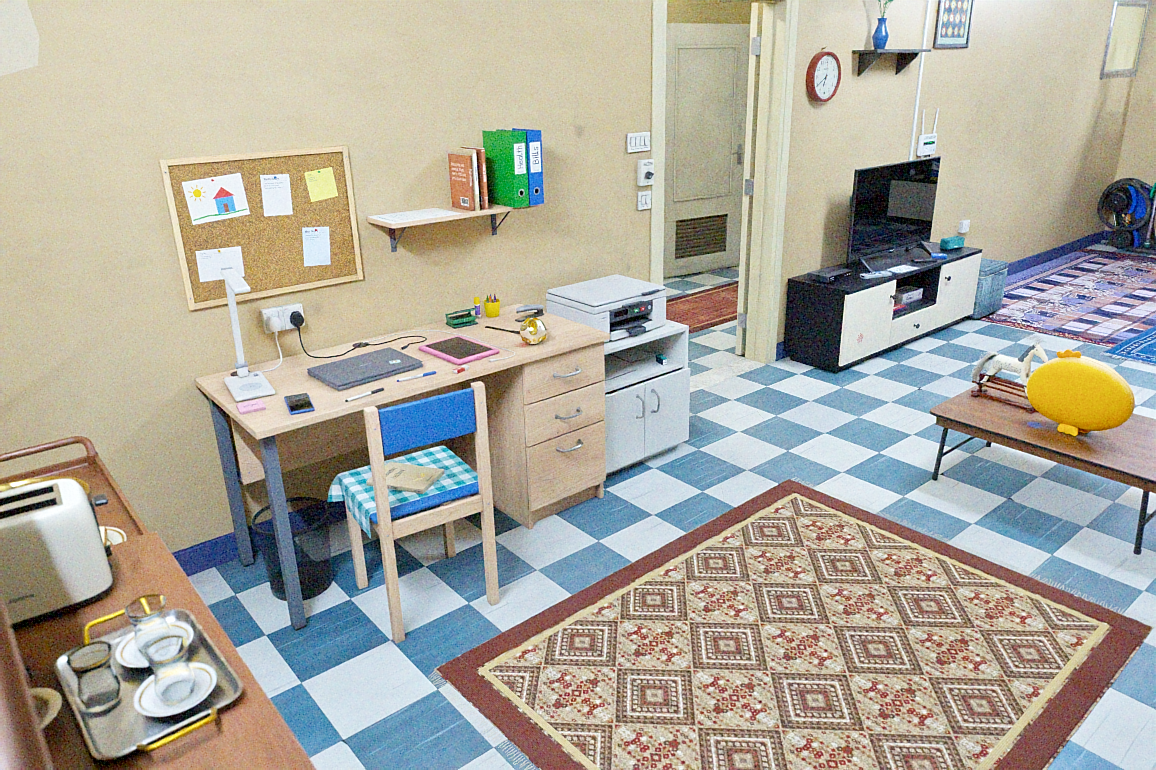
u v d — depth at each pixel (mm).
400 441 2474
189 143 2691
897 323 5127
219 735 1171
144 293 2720
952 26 5434
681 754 2213
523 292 3729
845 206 5194
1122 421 3121
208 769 1115
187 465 2957
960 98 5755
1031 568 2990
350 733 2312
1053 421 3395
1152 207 7578
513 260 3648
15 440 2592
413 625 2756
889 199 5122
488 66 3320
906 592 2865
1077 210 7619
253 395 2670
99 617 1433
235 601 2903
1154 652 2558
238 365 2805
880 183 5011
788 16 4388
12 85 2359
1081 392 3136
